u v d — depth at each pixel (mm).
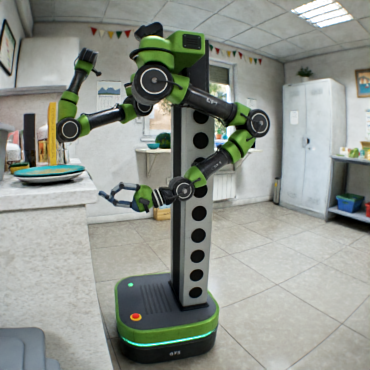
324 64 3003
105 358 542
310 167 3080
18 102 1189
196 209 926
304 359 841
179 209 992
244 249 2191
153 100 673
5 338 332
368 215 2299
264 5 1977
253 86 3557
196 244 953
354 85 2603
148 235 2565
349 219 2850
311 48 2879
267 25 2445
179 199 760
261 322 1182
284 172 3553
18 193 407
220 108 747
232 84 3503
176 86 680
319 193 2960
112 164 2870
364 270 1529
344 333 936
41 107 1257
